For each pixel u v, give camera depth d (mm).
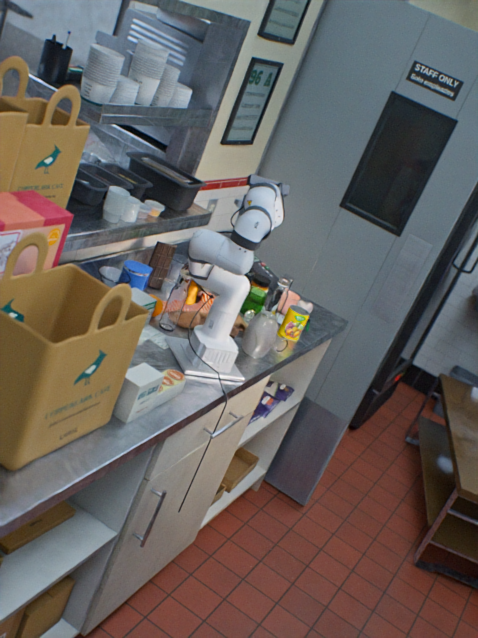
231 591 2972
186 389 2234
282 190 2291
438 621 3282
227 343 2378
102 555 2284
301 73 3148
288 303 2965
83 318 1908
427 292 4076
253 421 3017
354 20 3011
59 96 1938
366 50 3016
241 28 2606
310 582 3187
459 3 4463
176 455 2249
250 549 3224
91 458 1799
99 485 2227
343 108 3105
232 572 3064
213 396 2257
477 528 3708
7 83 6223
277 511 3520
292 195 3282
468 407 4162
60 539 2135
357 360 3324
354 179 3148
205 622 2789
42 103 2158
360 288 3245
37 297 1836
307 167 3226
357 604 3180
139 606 2738
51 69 2303
